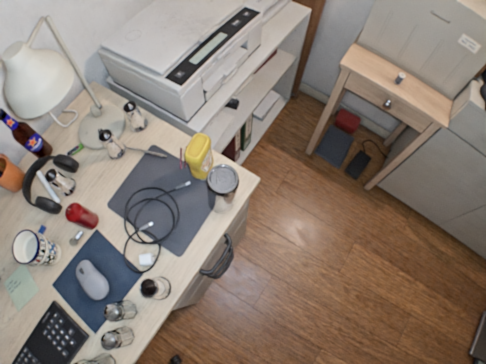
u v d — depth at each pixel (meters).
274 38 0.968
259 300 1.296
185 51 0.705
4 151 0.667
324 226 1.433
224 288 1.313
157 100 0.794
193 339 1.220
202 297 1.294
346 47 1.283
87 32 0.718
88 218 0.611
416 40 0.782
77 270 0.594
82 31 0.699
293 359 1.194
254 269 1.349
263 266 1.355
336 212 1.462
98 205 0.681
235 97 1.213
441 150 0.970
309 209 1.465
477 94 0.729
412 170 1.175
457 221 1.231
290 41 1.256
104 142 0.650
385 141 1.585
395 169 1.248
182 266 0.635
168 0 0.794
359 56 0.925
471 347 1.161
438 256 1.377
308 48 1.363
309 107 1.703
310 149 1.521
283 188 1.504
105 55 0.726
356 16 1.101
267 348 1.213
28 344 0.526
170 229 0.662
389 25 0.801
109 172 0.715
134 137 0.755
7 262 0.613
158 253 0.624
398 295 1.303
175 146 0.746
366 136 1.640
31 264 0.528
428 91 0.883
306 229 1.426
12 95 0.354
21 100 0.359
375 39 0.882
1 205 0.670
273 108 1.609
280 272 1.346
